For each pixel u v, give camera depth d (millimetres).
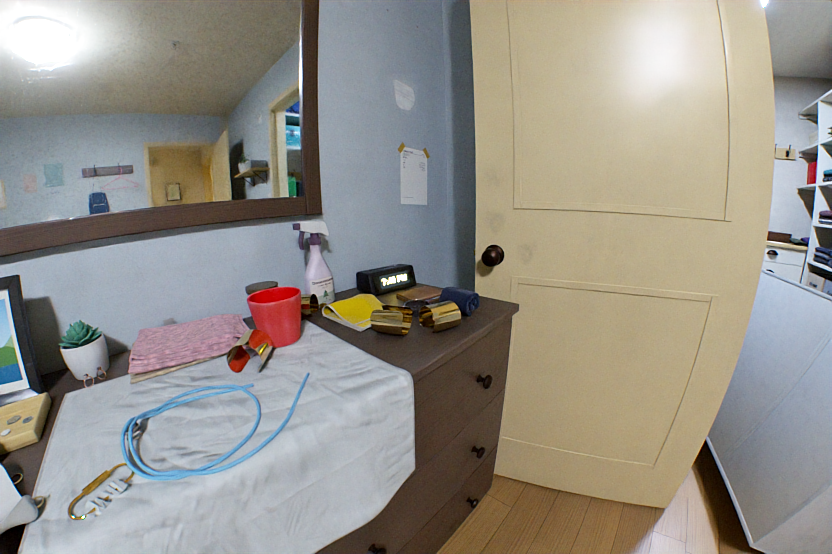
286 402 362
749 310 557
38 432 208
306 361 473
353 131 839
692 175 572
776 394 647
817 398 478
